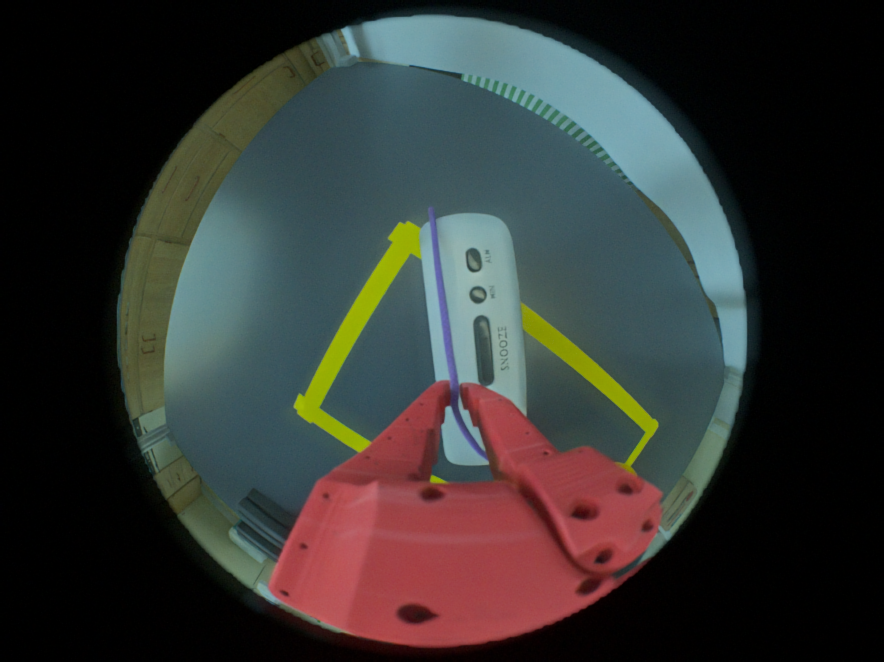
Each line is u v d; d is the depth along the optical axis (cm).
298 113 16.1
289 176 16.9
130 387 30.1
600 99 10.0
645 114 6.6
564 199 16.6
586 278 17.2
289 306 17.8
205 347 18.4
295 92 48.9
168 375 19.0
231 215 17.2
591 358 17.7
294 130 16.4
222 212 17.2
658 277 16.9
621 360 17.6
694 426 18.1
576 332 17.5
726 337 15.5
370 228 17.2
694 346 17.3
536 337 17.6
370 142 16.5
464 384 9.6
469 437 10.0
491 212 16.9
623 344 17.5
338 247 17.4
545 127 16.0
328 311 17.8
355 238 17.3
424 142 16.5
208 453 19.7
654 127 7.1
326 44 8.8
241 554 85.5
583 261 17.1
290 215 17.2
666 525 57.7
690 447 18.5
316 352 18.1
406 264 17.4
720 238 8.7
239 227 17.3
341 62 14.1
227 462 19.6
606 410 18.0
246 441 19.1
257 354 18.2
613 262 17.0
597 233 16.8
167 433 18.9
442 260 12.2
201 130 23.6
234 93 20.8
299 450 18.9
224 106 23.8
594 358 17.7
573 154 16.2
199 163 36.5
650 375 17.7
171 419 19.7
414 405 8.0
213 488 20.4
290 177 16.9
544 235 17.0
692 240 14.9
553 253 17.1
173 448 72.2
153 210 25.0
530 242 17.1
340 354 18.0
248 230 17.3
